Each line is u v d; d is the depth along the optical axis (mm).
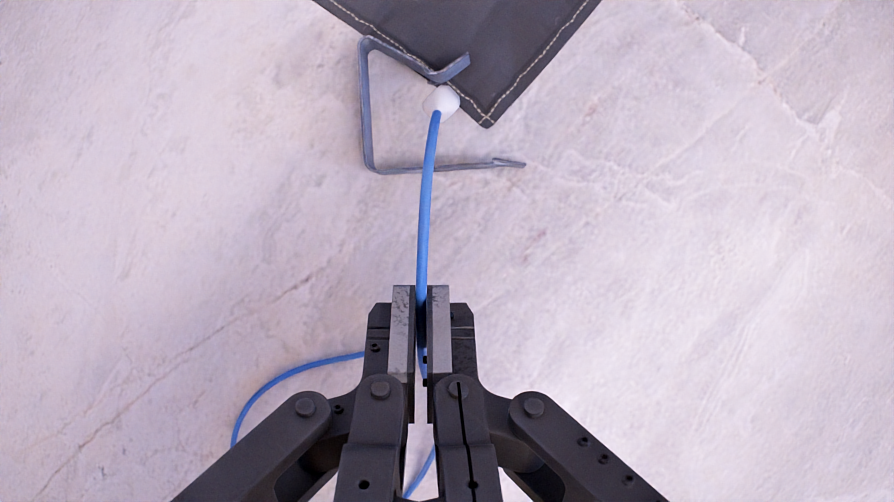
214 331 333
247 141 328
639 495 136
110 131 331
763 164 317
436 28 321
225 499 133
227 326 333
